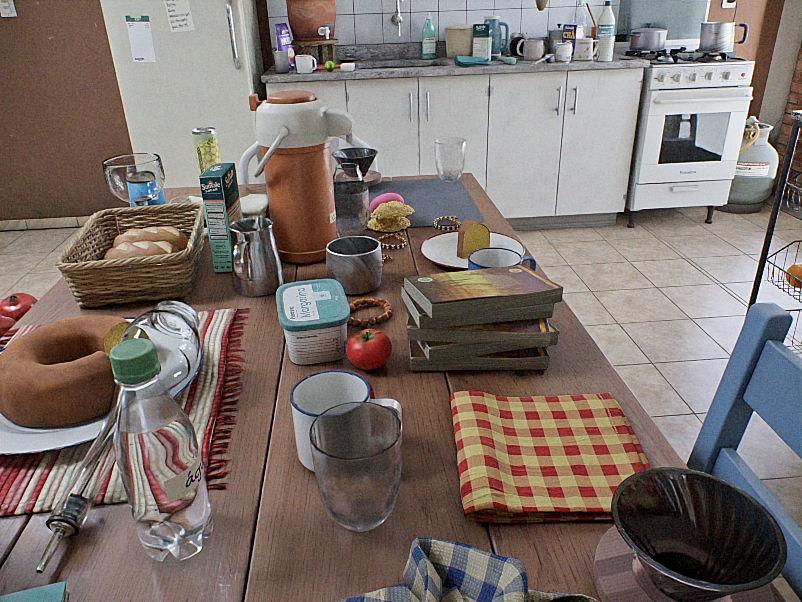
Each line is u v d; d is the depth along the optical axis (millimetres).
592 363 800
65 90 3400
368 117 3045
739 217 3545
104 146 3546
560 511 558
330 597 500
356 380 650
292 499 599
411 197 1468
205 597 504
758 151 3451
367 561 531
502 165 3206
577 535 549
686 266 2952
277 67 2978
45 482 626
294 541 553
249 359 834
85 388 695
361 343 778
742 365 665
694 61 3093
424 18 3379
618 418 678
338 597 500
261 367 815
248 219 1029
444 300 736
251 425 705
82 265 937
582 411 691
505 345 788
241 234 969
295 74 2916
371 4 3328
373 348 774
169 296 1003
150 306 989
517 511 558
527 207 3318
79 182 3624
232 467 643
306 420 596
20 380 687
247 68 2849
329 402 673
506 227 1268
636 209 3361
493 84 3024
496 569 461
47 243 3501
